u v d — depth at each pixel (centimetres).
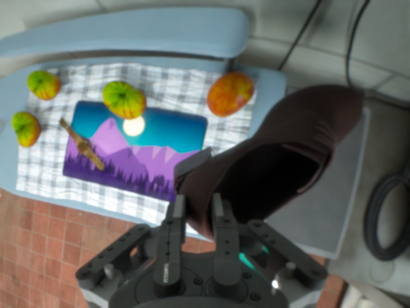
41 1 40.6
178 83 49.4
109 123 56.2
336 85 18.9
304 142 15.6
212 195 17.2
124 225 160.1
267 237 12.9
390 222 47.8
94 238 169.1
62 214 174.4
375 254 49.8
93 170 59.8
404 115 41.2
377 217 48.2
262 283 10.5
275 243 12.4
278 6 31.3
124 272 14.9
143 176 55.9
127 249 14.5
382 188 46.8
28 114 58.1
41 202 179.0
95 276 13.1
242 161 22.4
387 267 49.7
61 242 179.2
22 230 190.5
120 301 11.3
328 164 15.7
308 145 15.6
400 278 48.5
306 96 19.7
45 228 182.0
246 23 29.3
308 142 15.8
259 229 13.6
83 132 58.8
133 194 57.9
